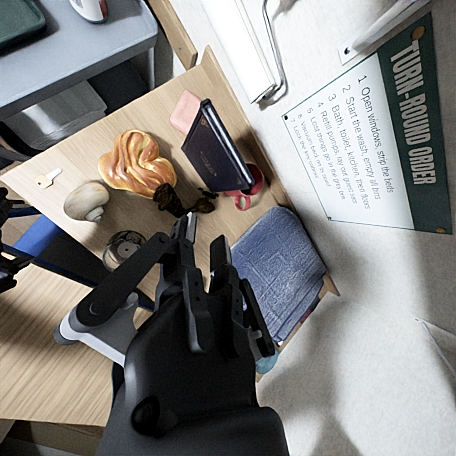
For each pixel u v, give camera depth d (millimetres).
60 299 495
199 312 84
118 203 370
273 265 457
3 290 225
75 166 332
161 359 66
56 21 335
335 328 626
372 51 197
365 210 345
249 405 80
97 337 60
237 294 120
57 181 324
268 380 624
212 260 161
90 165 341
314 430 472
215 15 250
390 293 463
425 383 427
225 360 88
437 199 244
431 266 322
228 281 129
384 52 190
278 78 300
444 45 162
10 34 298
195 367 74
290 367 615
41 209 319
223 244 162
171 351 70
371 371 495
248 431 51
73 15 344
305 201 472
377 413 434
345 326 613
